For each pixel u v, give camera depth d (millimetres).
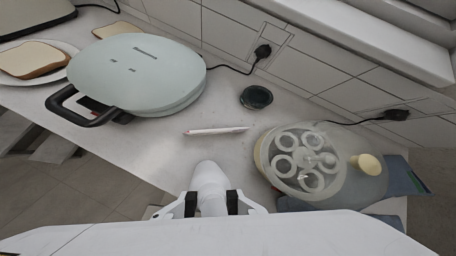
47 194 819
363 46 206
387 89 260
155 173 247
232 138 300
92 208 827
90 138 252
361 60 235
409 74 212
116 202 859
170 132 282
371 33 216
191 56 256
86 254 51
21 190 806
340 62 254
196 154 273
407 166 321
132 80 206
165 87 216
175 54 243
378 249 54
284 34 253
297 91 380
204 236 60
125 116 240
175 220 71
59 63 281
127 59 219
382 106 296
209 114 315
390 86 252
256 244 56
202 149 279
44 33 329
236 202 105
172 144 273
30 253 52
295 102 376
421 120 285
